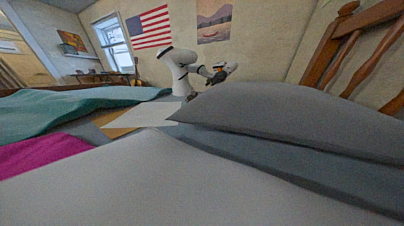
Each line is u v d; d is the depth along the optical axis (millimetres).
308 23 840
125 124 290
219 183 52
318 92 223
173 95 706
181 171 58
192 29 1229
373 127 131
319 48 511
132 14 1462
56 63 1831
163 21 1326
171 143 100
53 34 1745
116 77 2393
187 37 1297
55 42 1778
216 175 58
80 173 53
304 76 587
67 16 1836
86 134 246
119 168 54
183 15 1197
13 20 1430
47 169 63
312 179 138
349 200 115
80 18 1950
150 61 1736
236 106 201
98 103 354
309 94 203
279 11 878
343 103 177
